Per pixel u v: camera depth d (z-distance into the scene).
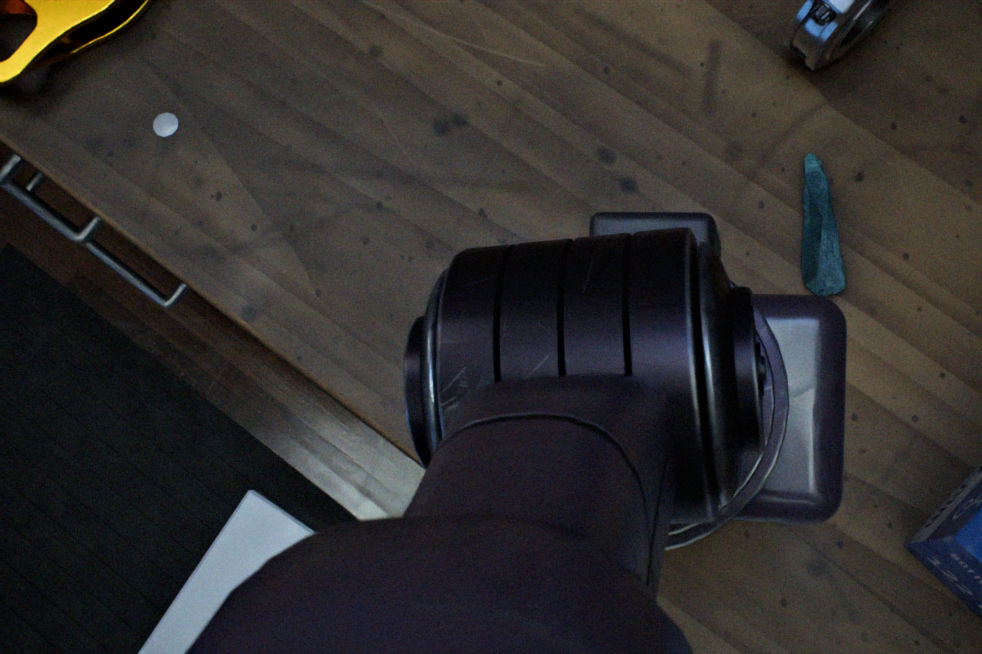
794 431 0.275
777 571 0.474
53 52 0.534
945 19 0.525
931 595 0.469
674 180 0.514
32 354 1.445
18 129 0.535
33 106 0.537
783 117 0.518
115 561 1.383
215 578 0.540
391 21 0.538
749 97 0.521
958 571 0.438
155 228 0.521
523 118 0.524
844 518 0.477
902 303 0.496
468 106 0.527
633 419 0.159
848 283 0.500
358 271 0.512
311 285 0.511
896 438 0.484
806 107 0.519
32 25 0.547
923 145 0.512
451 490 0.134
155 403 1.424
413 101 0.529
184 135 0.530
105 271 1.470
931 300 0.496
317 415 1.414
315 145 0.526
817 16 0.467
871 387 0.489
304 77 0.534
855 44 0.516
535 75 0.529
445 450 0.149
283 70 0.535
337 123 0.528
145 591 1.373
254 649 0.090
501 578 0.093
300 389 1.423
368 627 0.089
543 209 0.514
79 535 1.392
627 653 0.092
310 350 0.505
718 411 0.182
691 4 0.533
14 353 1.447
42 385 1.436
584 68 0.528
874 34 0.525
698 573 0.475
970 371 0.488
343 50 0.536
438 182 0.519
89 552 1.386
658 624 0.098
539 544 0.099
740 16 0.530
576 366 0.183
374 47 0.535
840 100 0.518
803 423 0.275
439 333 0.190
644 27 0.531
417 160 0.522
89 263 1.473
